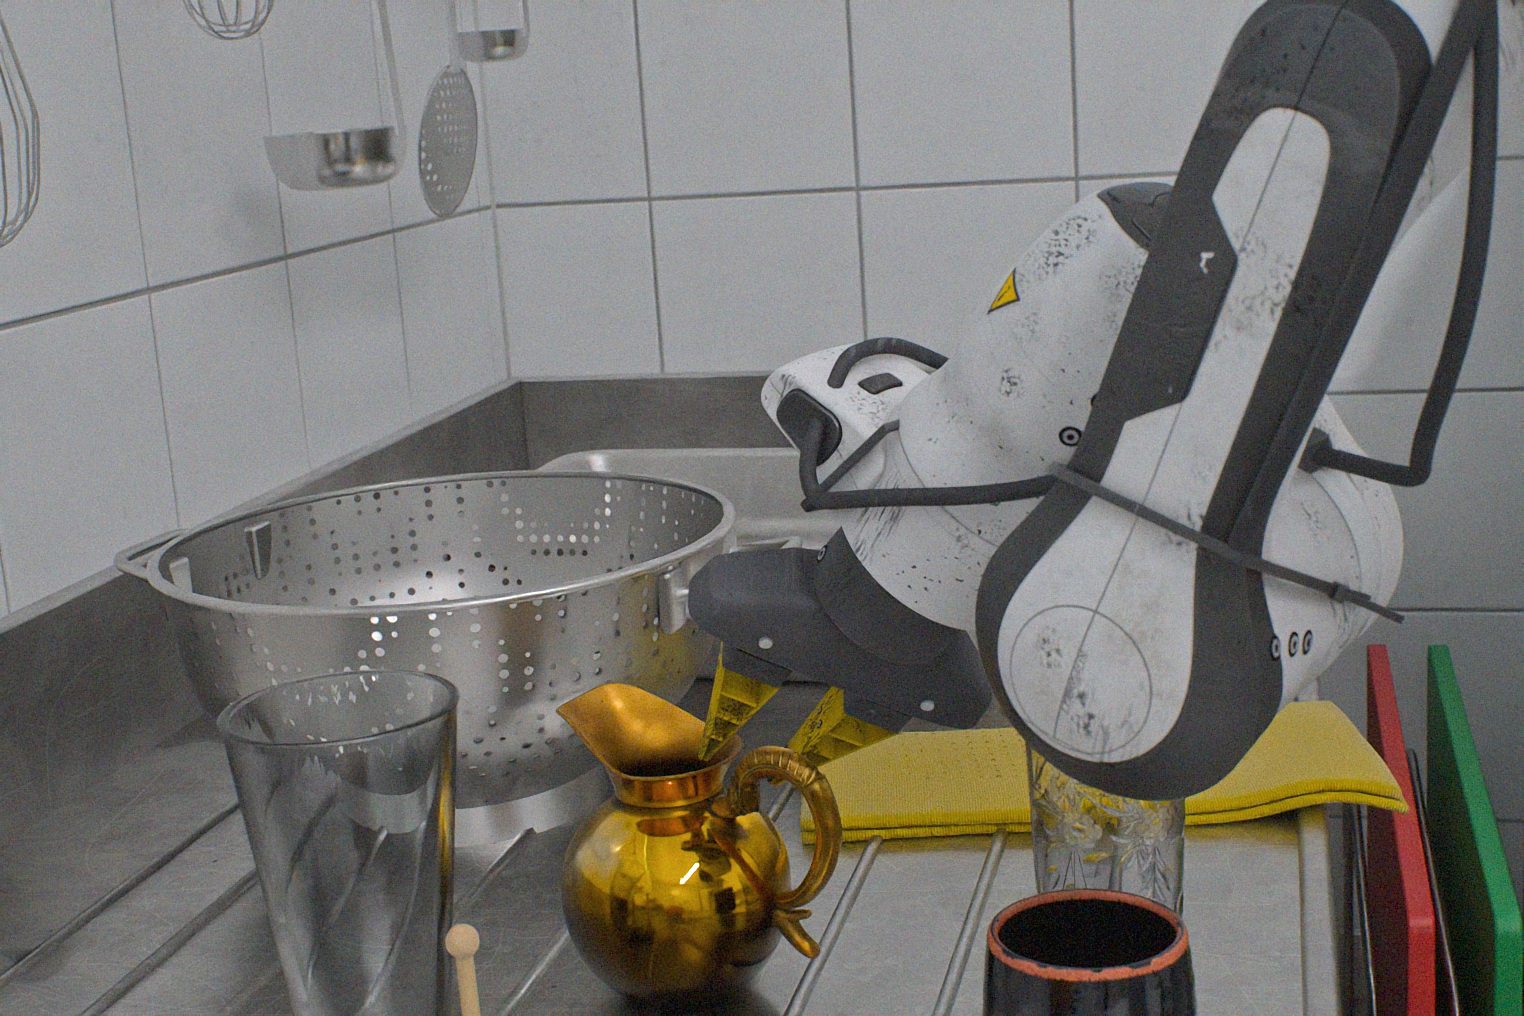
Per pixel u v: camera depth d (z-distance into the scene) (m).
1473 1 0.464
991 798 1.114
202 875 1.108
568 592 1.029
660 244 1.939
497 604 1.015
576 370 1.987
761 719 1.305
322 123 1.621
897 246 1.887
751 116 1.891
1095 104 1.817
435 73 1.840
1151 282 0.608
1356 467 0.662
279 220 1.549
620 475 1.303
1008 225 1.858
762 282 1.924
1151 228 0.685
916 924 0.988
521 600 1.019
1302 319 0.584
